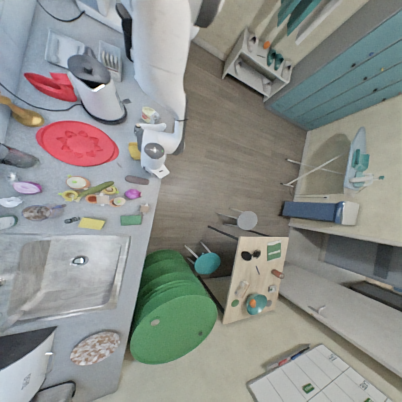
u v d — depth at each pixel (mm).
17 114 516
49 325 609
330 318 1268
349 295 1652
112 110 568
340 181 2057
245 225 1617
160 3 208
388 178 1653
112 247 833
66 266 751
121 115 627
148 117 662
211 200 1921
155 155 451
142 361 806
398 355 975
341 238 2870
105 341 698
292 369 936
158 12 215
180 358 933
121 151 672
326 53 1459
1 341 532
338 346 1157
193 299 924
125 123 670
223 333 1155
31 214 519
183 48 264
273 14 1361
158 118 703
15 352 502
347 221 1707
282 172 2461
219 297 1609
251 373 894
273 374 894
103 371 708
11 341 536
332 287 1801
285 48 1627
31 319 582
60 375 637
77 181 547
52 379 626
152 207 748
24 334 566
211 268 1469
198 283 1128
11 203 512
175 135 490
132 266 729
